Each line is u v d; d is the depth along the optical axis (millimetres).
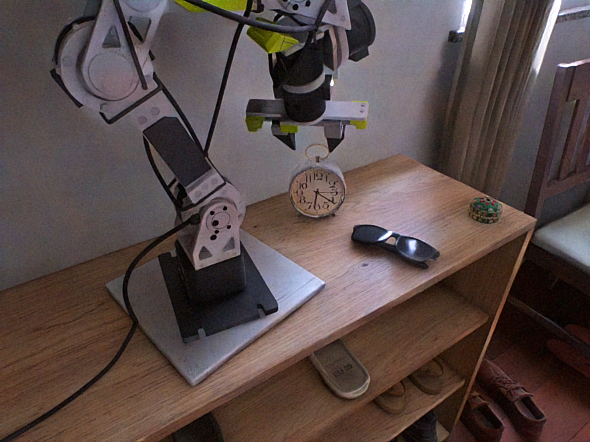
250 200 783
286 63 462
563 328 1217
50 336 530
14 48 480
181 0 361
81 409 446
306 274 601
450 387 982
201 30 586
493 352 1390
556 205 1678
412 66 850
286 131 553
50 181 571
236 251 529
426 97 921
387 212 753
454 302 899
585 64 1017
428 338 820
